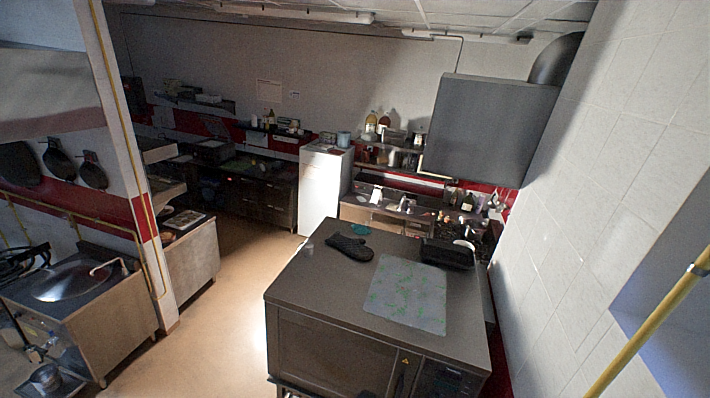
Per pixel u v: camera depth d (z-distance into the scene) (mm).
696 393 532
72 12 1555
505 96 1354
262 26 3839
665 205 611
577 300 826
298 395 1771
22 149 2120
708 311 641
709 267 434
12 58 1367
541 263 1086
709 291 624
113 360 2255
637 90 782
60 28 1624
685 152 594
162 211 2998
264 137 4350
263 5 2551
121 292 2187
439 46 3341
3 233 2892
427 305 1327
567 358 812
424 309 1304
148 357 2532
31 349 1967
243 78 4268
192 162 4345
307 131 4292
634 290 671
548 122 1331
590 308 765
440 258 1649
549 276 1008
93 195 2174
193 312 2990
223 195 4446
